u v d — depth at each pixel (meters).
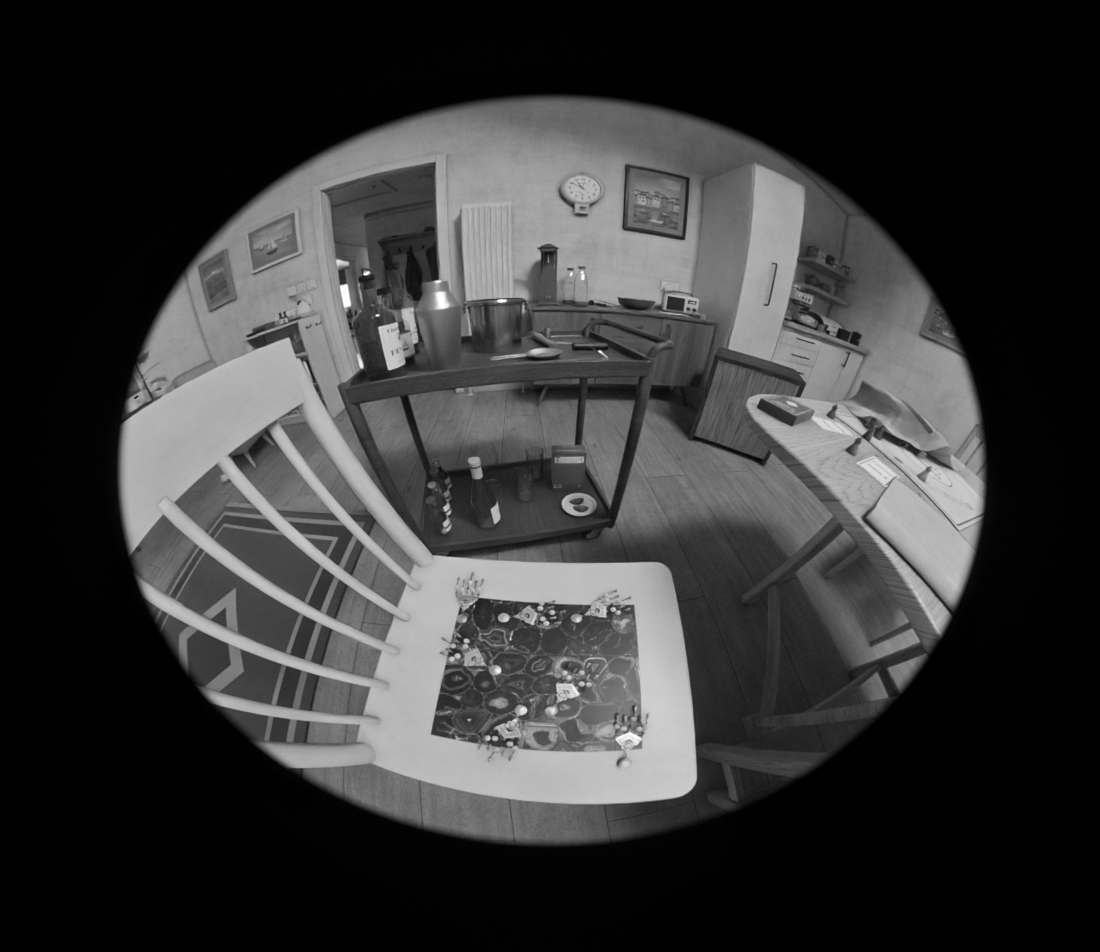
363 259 3.822
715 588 0.839
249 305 1.251
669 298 1.603
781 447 0.282
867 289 1.190
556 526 0.934
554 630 0.363
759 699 0.492
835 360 1.546
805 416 0.329
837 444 0.291
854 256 1.134
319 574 0.823
